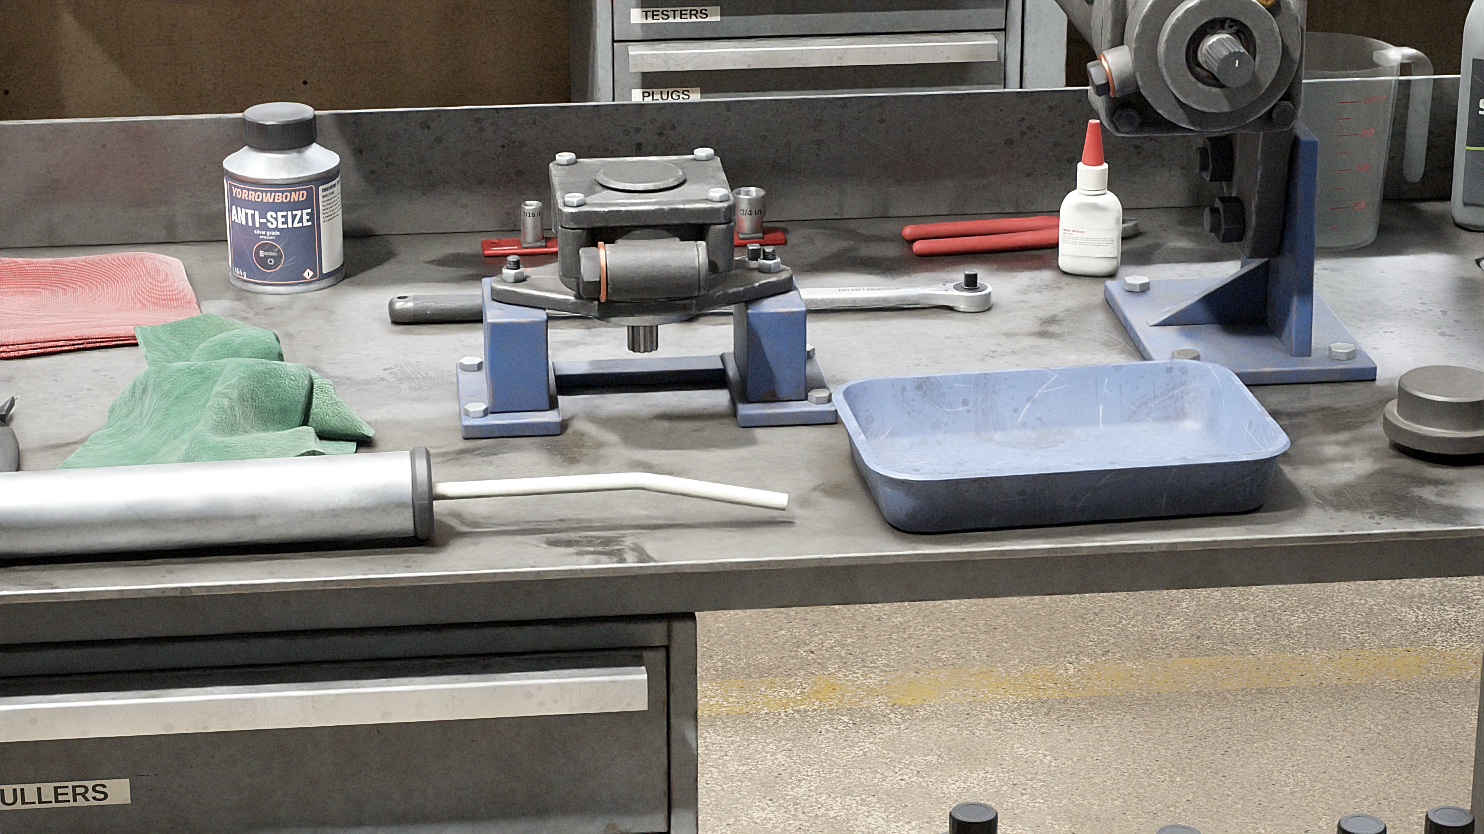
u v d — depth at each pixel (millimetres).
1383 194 2805
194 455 2211
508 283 2335
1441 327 2520
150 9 4679
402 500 2125
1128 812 3766
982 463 2265
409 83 4754
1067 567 2210
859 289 2558
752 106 2722
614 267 2252
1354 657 4135
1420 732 3947
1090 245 2616
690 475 2254
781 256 2676
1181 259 2667
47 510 2102
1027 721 3975
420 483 2124
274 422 2280
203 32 4698
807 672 4099
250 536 2125
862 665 4117
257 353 2314
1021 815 3759
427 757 2204
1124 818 3753
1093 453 2281
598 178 2319
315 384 2304
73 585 2091
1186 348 2443
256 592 2156
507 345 2310
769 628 4216
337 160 2601
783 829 3730
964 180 2762
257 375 2274
